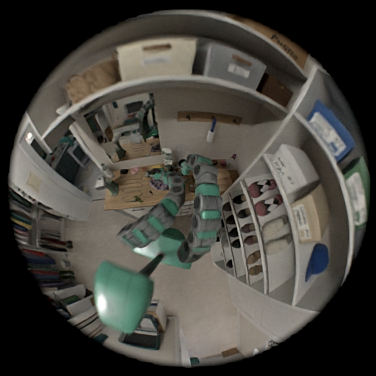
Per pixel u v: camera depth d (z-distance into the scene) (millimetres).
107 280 136
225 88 453
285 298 162
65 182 914
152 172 728
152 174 693
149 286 169
